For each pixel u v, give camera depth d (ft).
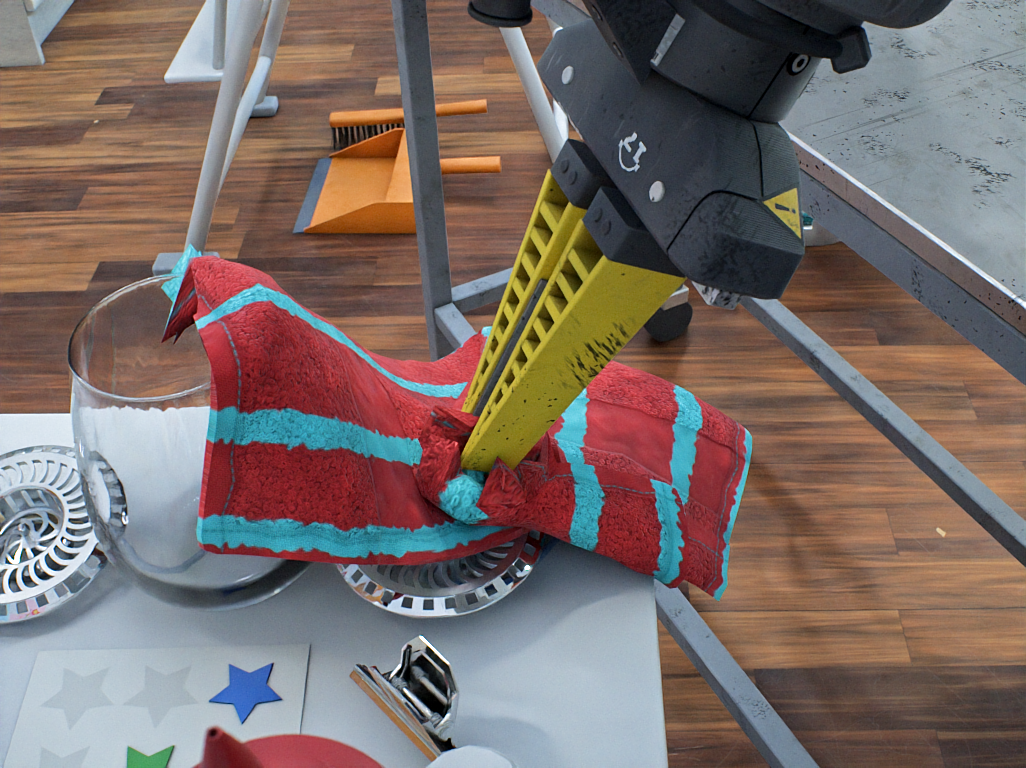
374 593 1.316
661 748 1.211
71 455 1.578
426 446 1.272
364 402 1.292
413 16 3.680
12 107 7.345
